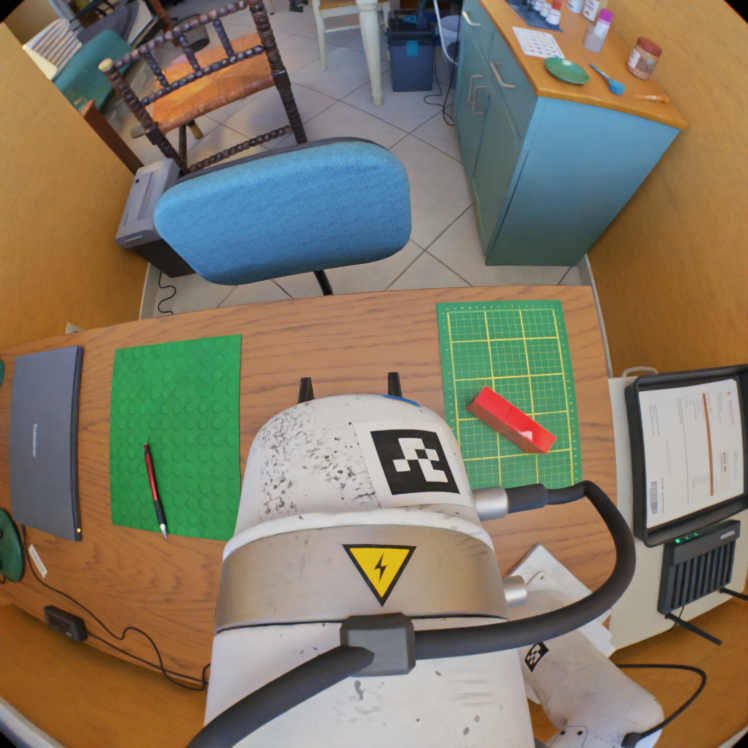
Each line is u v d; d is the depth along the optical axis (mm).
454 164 1401
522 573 408
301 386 147
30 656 342
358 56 1623
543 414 455
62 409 494
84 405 515
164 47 1952
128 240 1040
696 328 662
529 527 431
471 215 1345
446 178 1388
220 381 498
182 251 512
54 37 864
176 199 401
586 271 1202
